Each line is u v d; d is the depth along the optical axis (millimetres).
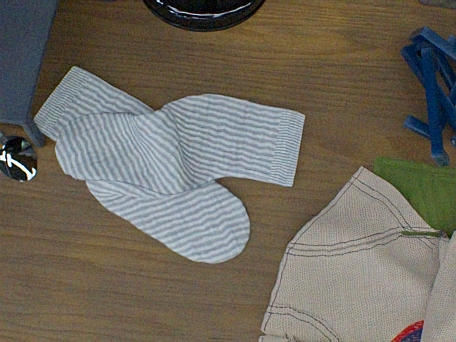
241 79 552
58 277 486
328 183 523
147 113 483
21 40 473
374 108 549
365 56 566
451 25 583
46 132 521
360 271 494
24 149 512
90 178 492
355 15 580
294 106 545
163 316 480
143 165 502
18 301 478
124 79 546
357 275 494
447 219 517
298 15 577
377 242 491
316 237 495
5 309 475
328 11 580
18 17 479
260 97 547
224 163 519
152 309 482
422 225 511
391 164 531
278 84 552
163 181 484
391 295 489
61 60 550
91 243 497
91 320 476
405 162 532
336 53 565
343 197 517
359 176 524
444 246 495
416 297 485
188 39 563
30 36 474
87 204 507
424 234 511
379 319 484
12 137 515
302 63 560
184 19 552
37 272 487
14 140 513
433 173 530
